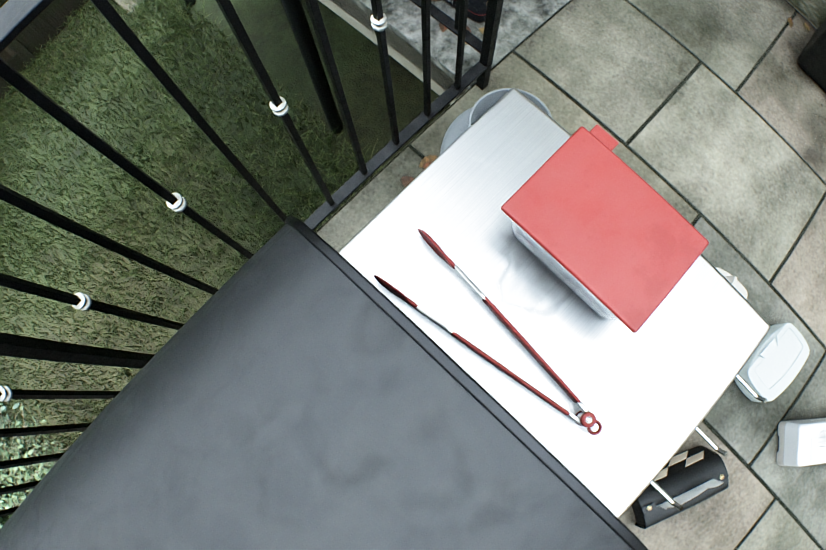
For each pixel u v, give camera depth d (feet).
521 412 1.843
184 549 1.027
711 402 1.824
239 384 1.155
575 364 1.867
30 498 1.375
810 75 5.131
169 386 1.250
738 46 5.274
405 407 1.061
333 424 1.067
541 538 1.029
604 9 5.369
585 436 1.820
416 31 5.353
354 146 4.047
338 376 1.096
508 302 1.914
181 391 1.214
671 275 1.661
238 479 1.059
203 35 13.276
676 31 5.312
